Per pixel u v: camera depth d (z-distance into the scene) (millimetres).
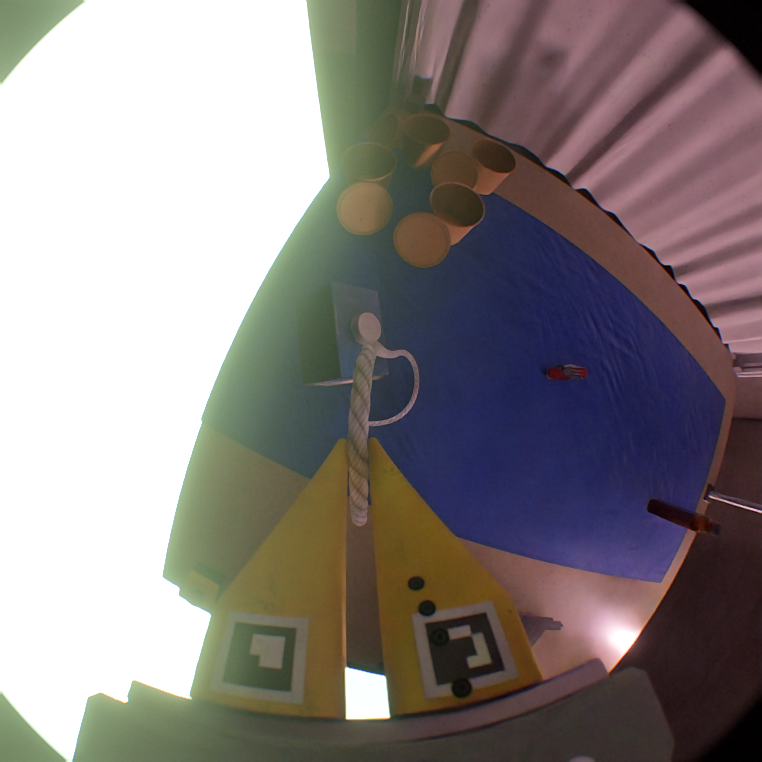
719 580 656
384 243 491
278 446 476
